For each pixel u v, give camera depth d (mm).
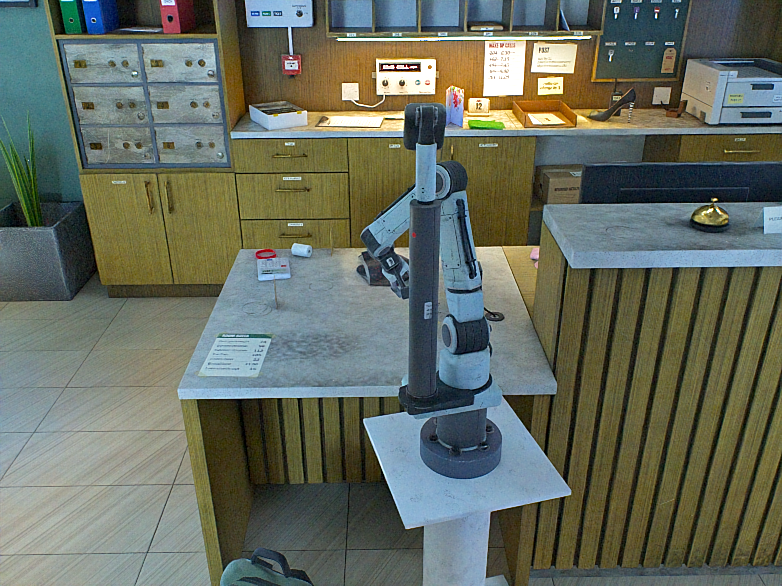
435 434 1448
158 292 3782
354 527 2298
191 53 3219
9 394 2985
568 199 3566
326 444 2264
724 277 1604
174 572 2136
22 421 2816
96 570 2144
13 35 3560
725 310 1642
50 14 3120
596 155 3867
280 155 3358
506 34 3327
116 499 2418
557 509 1909
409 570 2138
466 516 1335
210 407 1825
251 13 3438
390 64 3548
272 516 2343
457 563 1533
